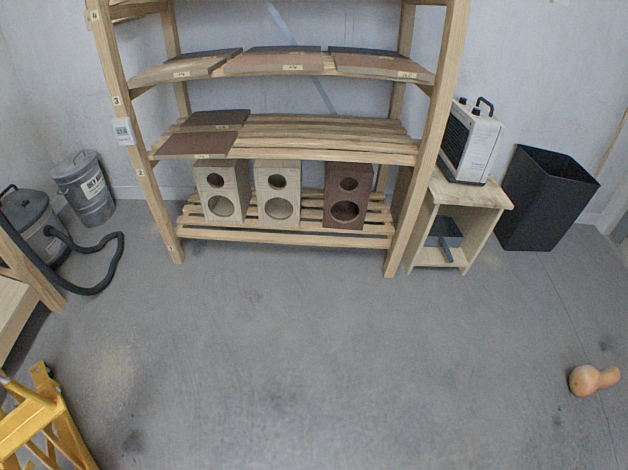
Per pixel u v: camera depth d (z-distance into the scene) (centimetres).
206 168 100.2
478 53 84.2
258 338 94.0
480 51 83.4
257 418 73.3
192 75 66.0
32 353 83.0
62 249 119.3
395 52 85.0
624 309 76.7
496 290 100.3
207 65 68.0
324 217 110.3
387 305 101.1
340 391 78.6
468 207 105.5
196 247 127.7
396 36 87.5
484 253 116.4
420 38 86.1
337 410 74.1
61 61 101.3
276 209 121.7
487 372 75.6
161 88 111.9
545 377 68.2
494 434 59.4
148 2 72.4
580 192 83.7
